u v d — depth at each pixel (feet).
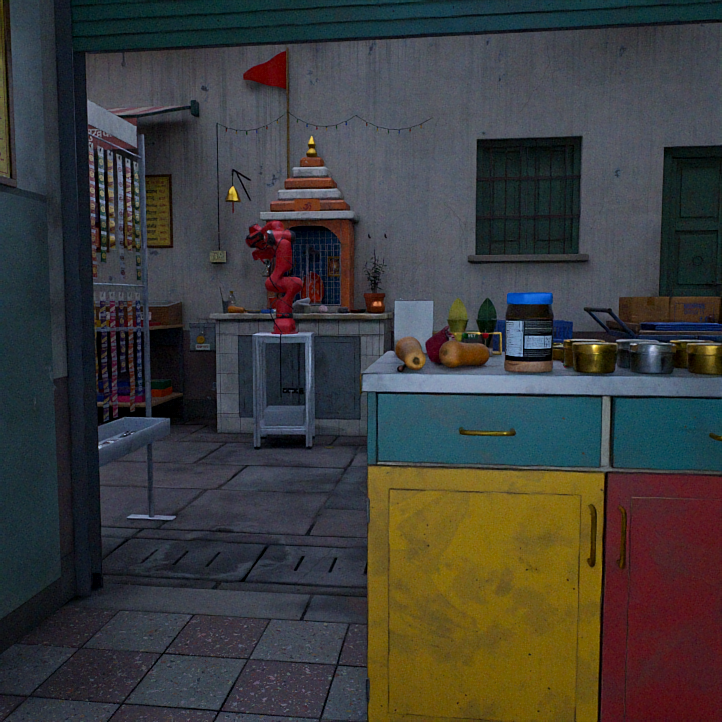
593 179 17.657
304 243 18.641
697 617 4.489
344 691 5.868
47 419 7.204
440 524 4.656
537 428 4.533
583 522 4.545
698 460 4.420
